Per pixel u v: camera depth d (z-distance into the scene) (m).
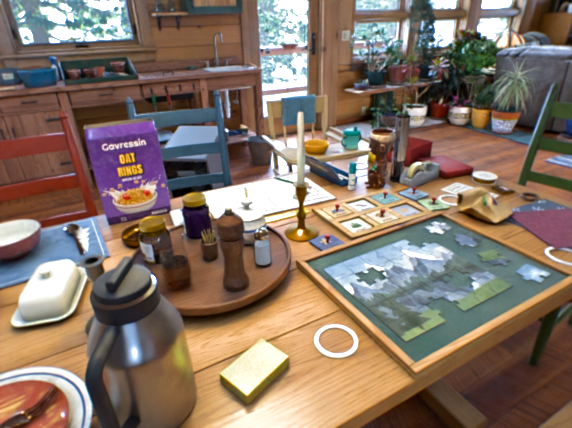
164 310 0.501
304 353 0.665
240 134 4.185
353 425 0.565
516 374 1.500
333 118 5.061
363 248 0.951
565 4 6.110
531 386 1.449
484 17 5.880
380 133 1.212
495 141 4.320
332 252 0.931
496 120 4.506
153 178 1.122
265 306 0.780
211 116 1.735
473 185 1.310
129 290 0.457
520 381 1.470
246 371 0.608
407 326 0.700
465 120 4.914
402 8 5.057
